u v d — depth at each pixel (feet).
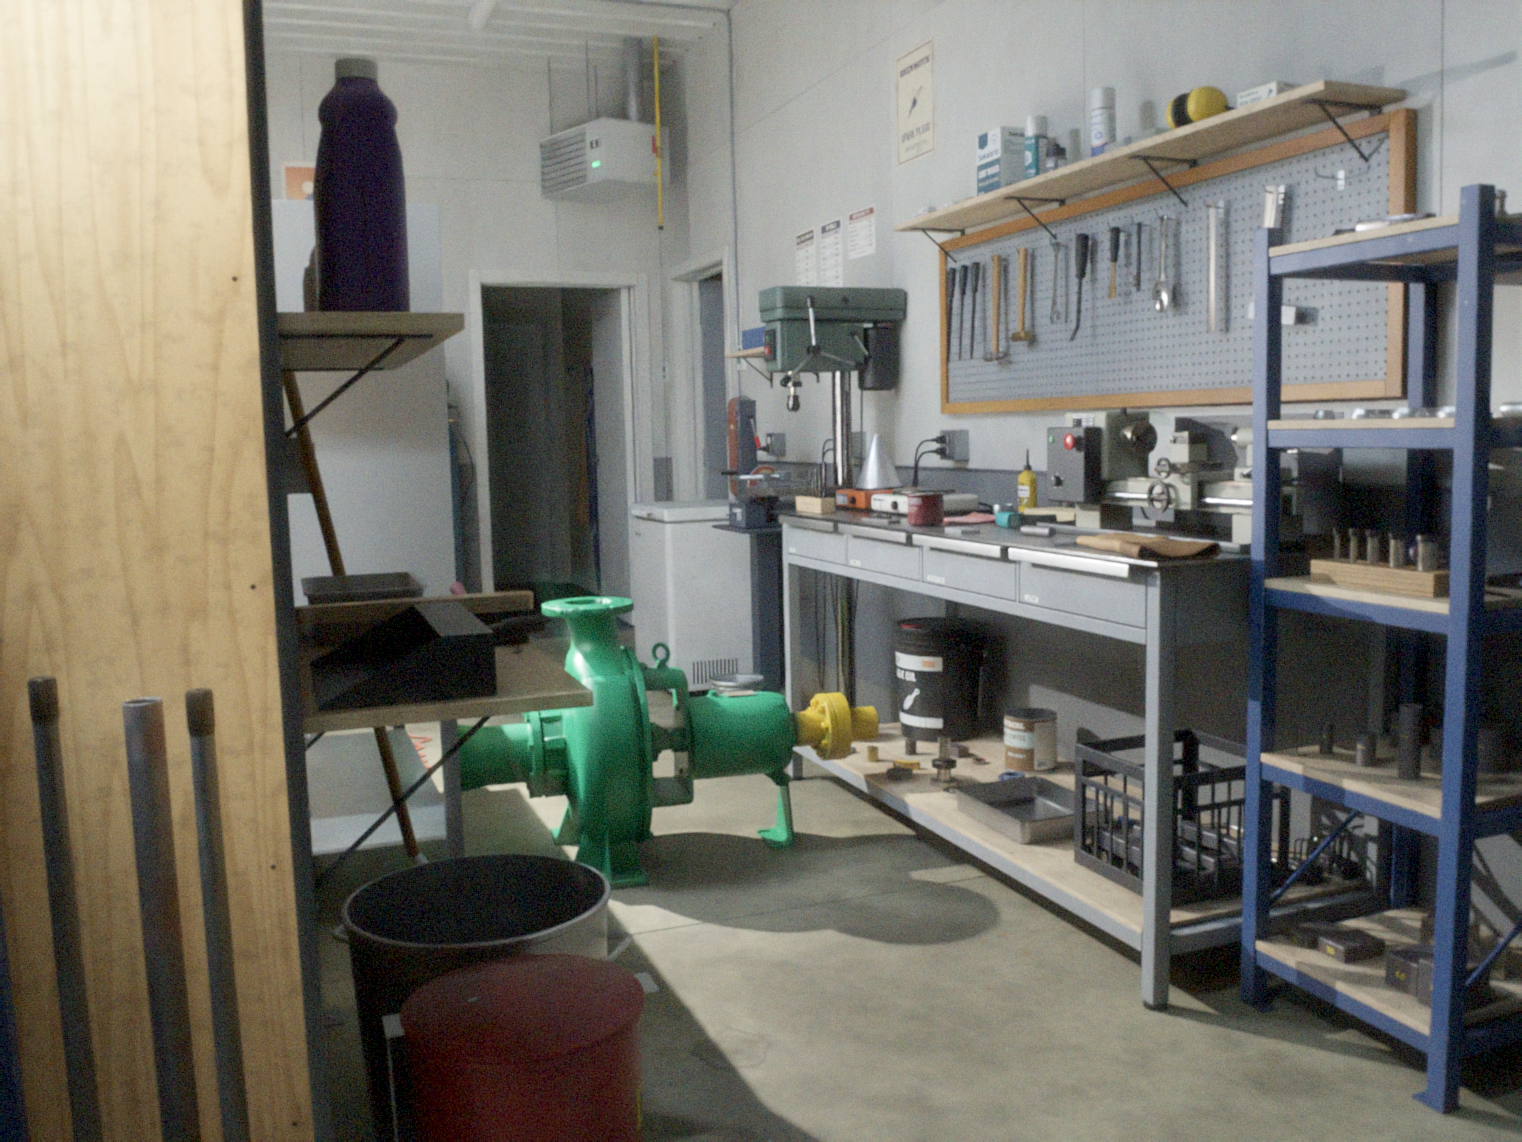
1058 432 10.186
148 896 5.689
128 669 6.063
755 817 12.808
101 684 6.026
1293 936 8.220
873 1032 8.148
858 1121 7.084
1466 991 6.948
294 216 9.015
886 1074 7.604
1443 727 7.951
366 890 7.043
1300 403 9.562
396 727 13.654
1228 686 10.498
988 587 9.955
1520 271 7.763
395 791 7.768
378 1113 6.567
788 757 11.726
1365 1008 7.427
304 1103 6.544
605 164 21.268
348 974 9.195
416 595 6.352
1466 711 6.676
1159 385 10.967
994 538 9.859
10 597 5.852
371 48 21.737
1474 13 7.921
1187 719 11.007
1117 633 8.446
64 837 5.106
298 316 4.490
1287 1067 7.521
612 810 10.786
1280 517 8.432
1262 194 9.674
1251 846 8.256
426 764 15.093
